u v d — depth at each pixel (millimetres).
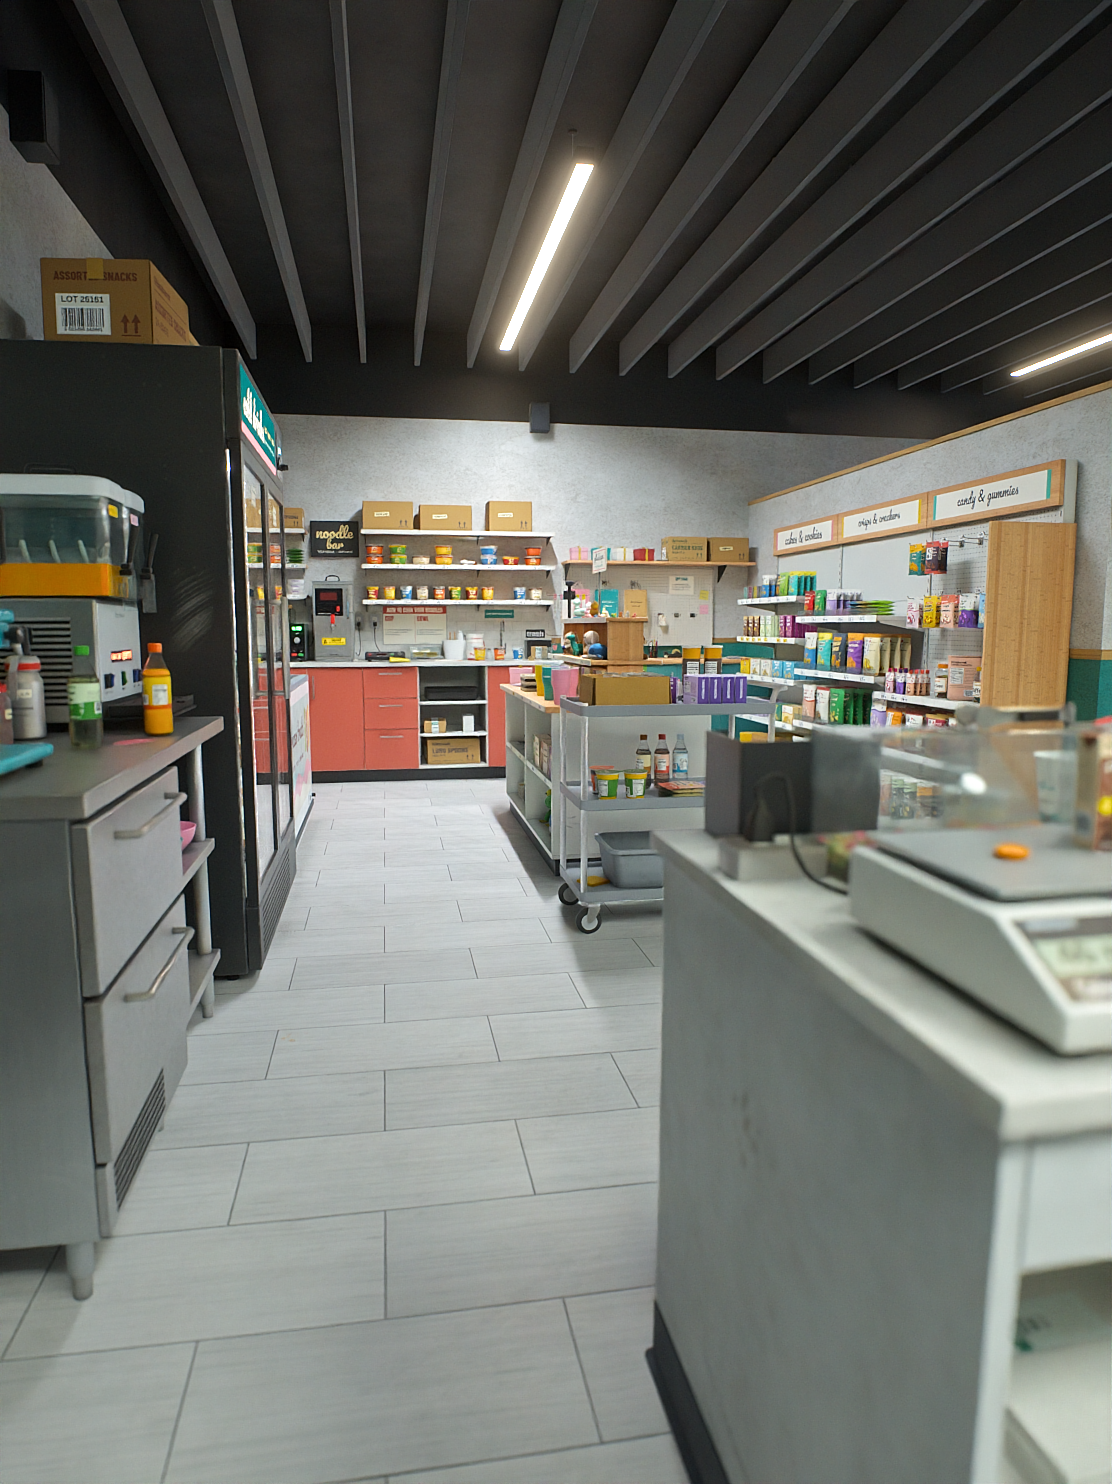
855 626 6009
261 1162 2024
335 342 7129
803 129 4165
